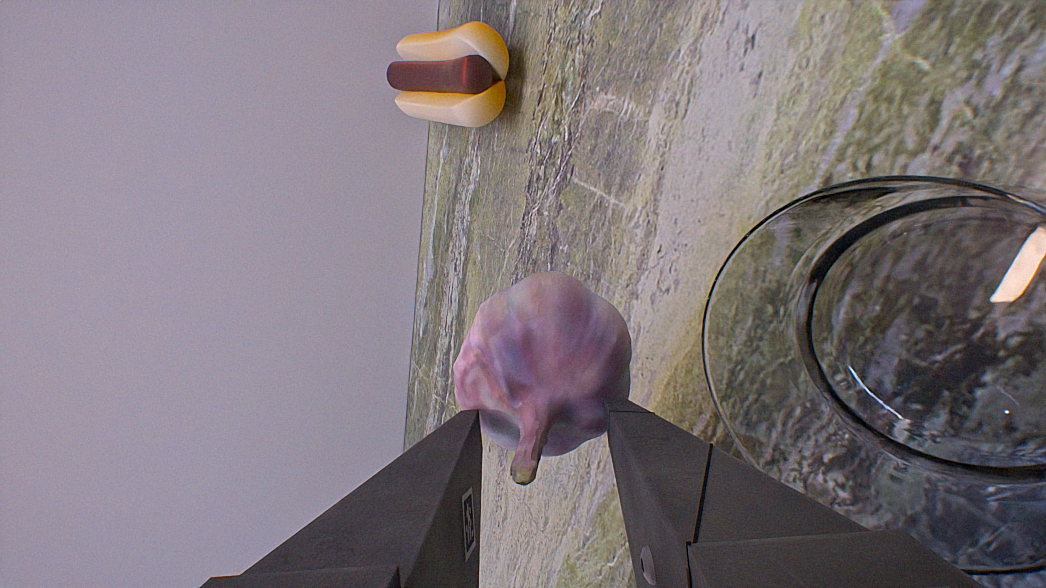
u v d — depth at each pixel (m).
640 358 0.252
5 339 0.351
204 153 0.366
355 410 0.542
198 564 0.520
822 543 0.054
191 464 0.467
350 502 0.084
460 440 0.110
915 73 0.146
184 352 0.419
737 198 0.198
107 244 0.358
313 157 0.407
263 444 0.499
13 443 0.381
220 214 0.389
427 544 0.071
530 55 0.307
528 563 0.370
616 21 0.244
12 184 0.318
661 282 0.235
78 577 0.456
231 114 0.364
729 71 0.196
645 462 0.088
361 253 0.466
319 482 0.559
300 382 0.491
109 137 0.333
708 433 0.220
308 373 0.491
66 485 0.415
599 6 0.253
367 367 0.526
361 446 0.569
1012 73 0.129
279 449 0.511
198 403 0.445
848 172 0.163
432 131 0.444
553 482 0.331
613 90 0.250
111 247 0.360
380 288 0.493
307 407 0.508
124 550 0.468
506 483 0.387
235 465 0.492
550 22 0.287
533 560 0.363
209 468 0.478
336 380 0.512
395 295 0.506
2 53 0.291
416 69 0.362
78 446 0.407
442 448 0.106
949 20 0.138
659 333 0.239
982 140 0.135
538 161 0.311
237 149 0.376
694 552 0.055
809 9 0.169
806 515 0.065
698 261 0.216
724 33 0.196
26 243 0.334
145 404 0.421
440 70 0.332
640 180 0.240
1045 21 0.123
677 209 0.223
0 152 0.309
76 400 0.391
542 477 0.342
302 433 0.518
